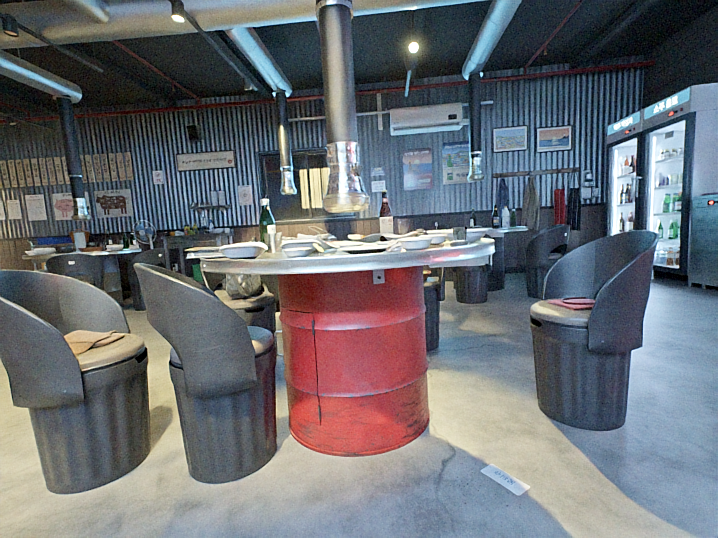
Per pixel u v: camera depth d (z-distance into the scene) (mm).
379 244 1103
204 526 980
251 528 963
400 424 1269
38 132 5794
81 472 1143
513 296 3728
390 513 983
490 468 1131
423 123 5083
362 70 4859
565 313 1302
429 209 5420
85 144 5748
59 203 5872
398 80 5252
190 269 5821
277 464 1218
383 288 1200
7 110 5674
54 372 1056
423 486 1076
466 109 5228
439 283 2181
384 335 1215
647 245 1316
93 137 5723
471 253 1049
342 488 1087
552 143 5171
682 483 1045
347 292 1177
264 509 1025
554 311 1335
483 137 5248
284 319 1325
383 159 5404
